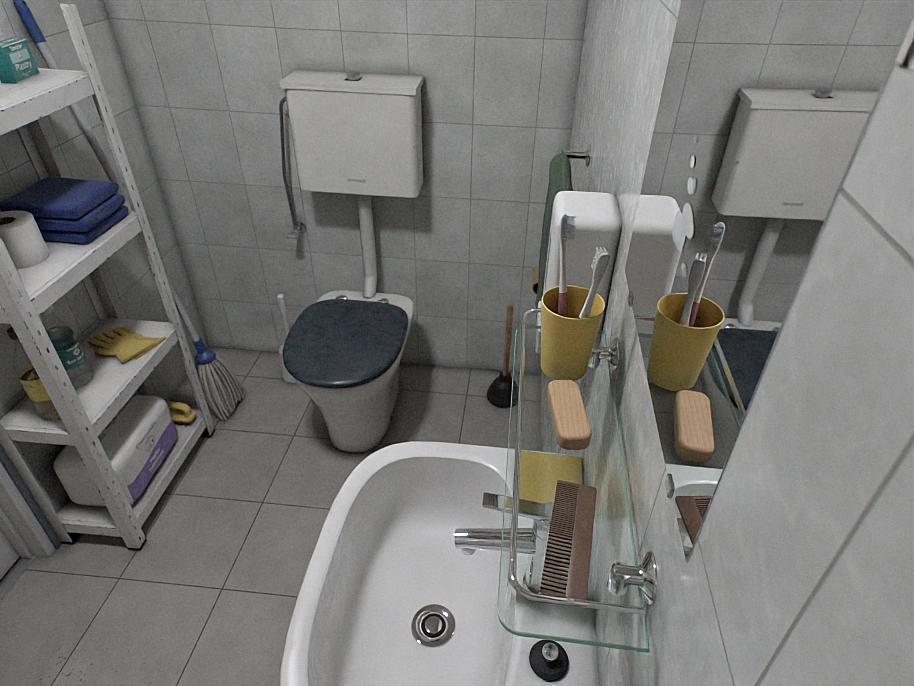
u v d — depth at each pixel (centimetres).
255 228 225.7
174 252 231.2
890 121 23.9
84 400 165.1
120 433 180.2
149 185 213.0
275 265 234.3
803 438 28.4
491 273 225.3
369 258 217.3
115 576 176.7
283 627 164.9
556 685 73.5
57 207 149.6
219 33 187.0
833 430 26.0
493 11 174.7
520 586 49.4
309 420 227.8
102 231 159.5
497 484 100.9
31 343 137.4
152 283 218.9
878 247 23.9
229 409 226.6
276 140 204.7
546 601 48.5
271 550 183.5
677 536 46.6
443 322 241.1
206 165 213.1
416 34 180.5
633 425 65.0
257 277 238.6
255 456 213.3
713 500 39.4
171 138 208.8
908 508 21.0
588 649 76.9
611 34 111.7
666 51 64.4
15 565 179.3
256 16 182.9
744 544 34.1
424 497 106.5
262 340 257.5
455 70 185.1
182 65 194.0
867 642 22.8
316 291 239.3
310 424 226.1
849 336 25.3
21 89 136.3
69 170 176.1
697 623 40.9
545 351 74.1
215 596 171.8
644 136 72.1
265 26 184.3
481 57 182.1
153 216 216.6
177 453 200.9
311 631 78.8
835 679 24.7
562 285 73.0
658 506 52.6
